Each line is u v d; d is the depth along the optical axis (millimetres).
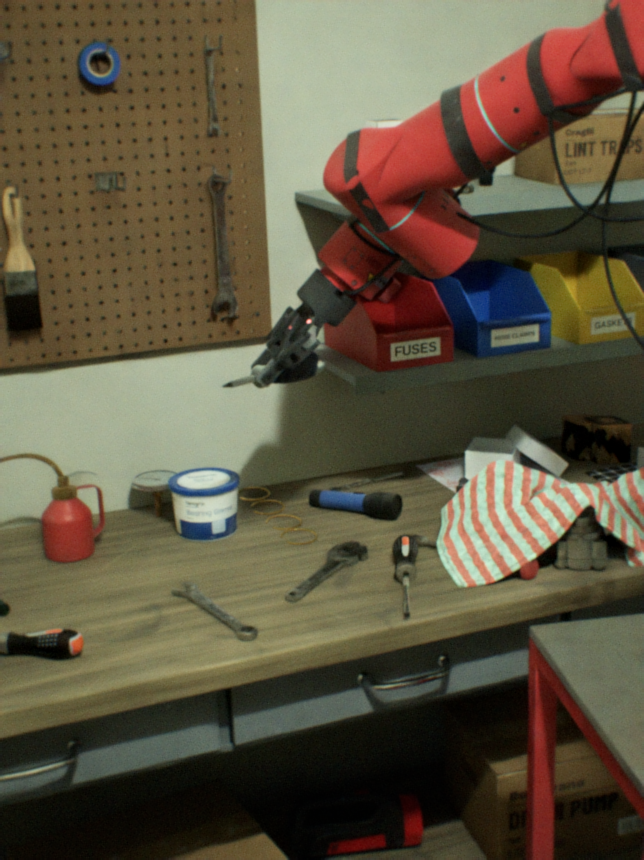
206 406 2183
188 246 2093
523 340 2113
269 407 2229
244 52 2016
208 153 2038
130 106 1971
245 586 1847
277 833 2316
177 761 1716
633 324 2186
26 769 1573
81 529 1947
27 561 1964
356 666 1768
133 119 1978
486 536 1910
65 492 1938
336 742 2482
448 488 2215
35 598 1831
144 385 2130
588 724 1454
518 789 2144
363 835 2224
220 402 2191
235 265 2108
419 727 2550
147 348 2089
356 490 2221
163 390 2145
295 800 2414
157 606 1792
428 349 2047
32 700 1546
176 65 1980
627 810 2224
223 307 2120
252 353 2188
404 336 2010
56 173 1956
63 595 1838
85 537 1956
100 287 2055
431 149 1482
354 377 2004
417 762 2572
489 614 1761
